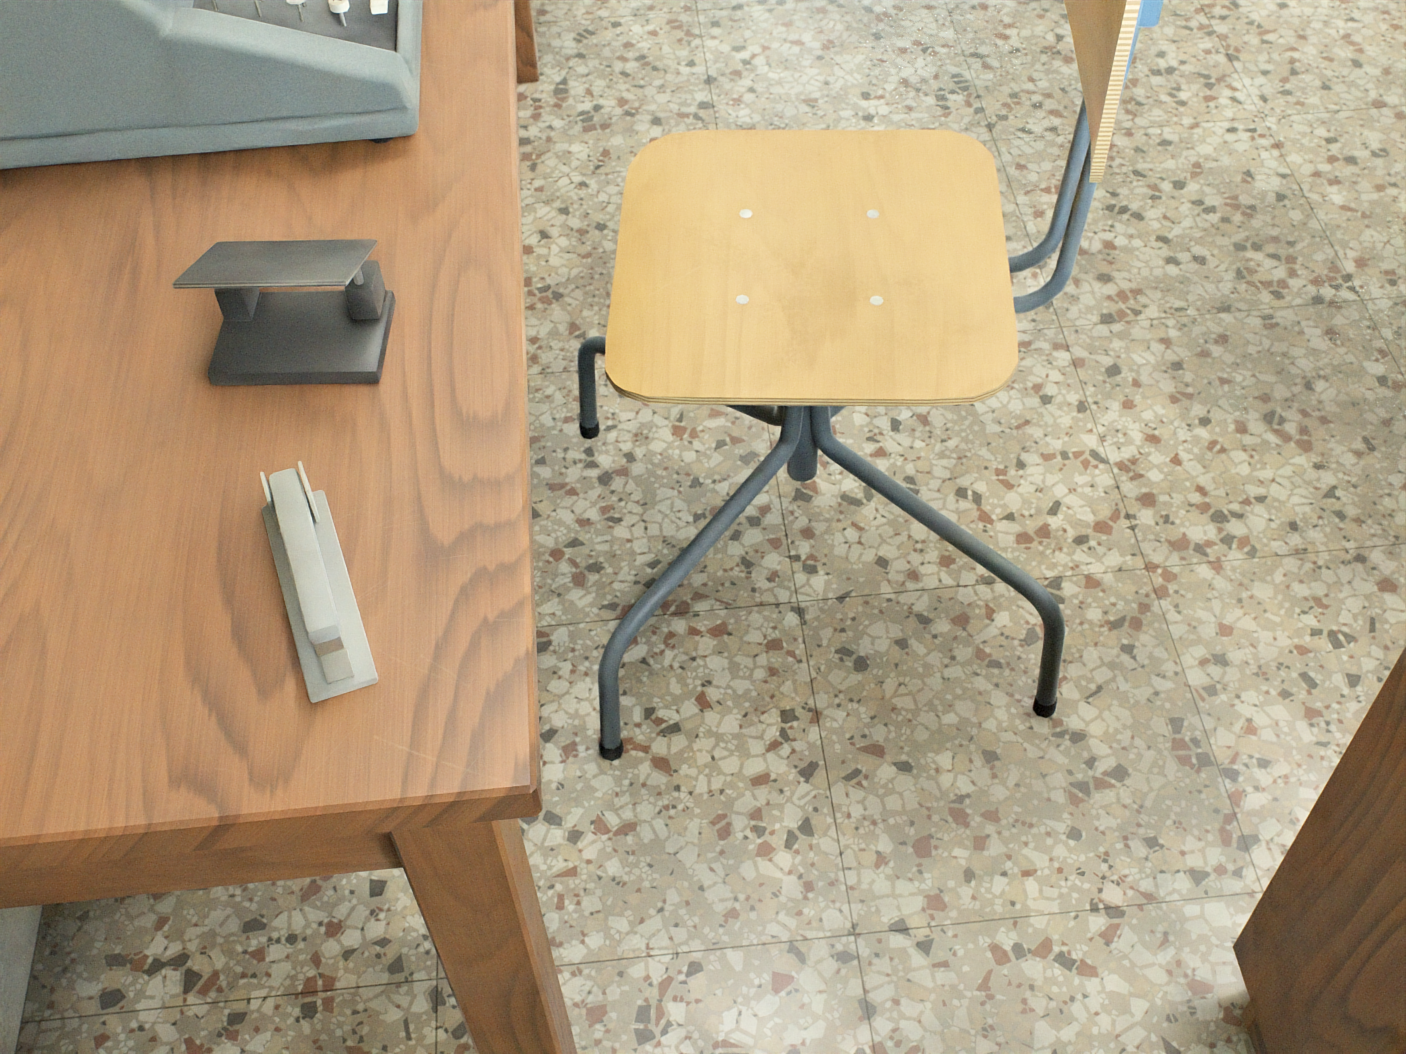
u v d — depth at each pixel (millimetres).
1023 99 2292
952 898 1482
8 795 757
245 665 802
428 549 848
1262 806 1536
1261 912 1302
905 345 1319
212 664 803
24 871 839
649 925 1473
